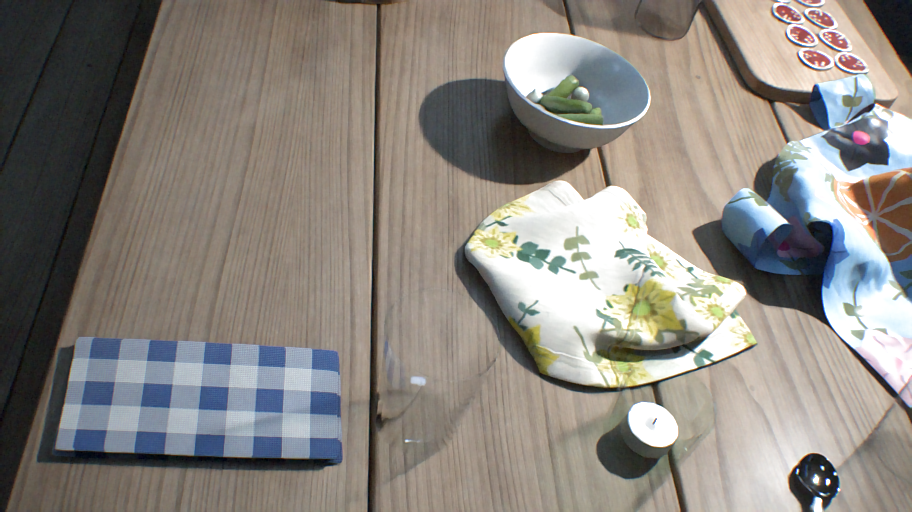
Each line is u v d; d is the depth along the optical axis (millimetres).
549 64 914
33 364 1480
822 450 702
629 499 637
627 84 894
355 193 788
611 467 652
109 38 2075
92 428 583
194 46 879
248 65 876
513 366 695
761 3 1133
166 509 565
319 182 788
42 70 1961
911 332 789
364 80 897
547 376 695
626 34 1055
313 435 612
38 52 1994
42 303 1571
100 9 2140
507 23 1018
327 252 735
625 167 888
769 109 1010
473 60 957
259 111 834
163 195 741
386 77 907
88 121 1882
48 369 616
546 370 692
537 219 780
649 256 782
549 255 767
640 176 883
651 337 715
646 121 947
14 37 2011
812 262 847
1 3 2081
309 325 683
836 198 881
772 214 808
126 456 581
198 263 701
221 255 711
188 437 592
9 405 1424
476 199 813
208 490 579
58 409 596
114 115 1909
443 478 618
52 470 567
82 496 560
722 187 898
